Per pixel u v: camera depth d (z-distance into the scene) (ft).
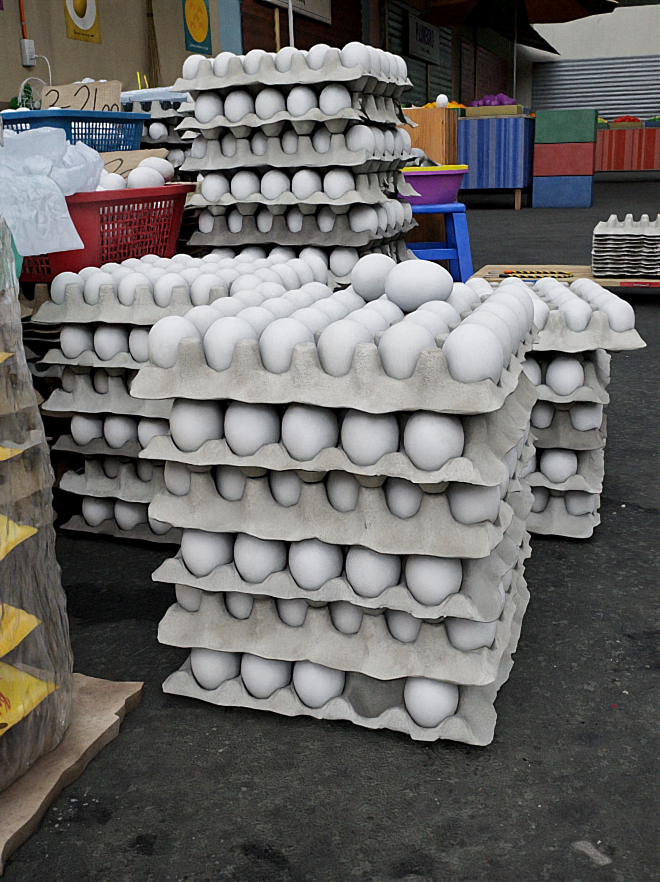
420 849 1.934
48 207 3.075
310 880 1.860
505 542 2.484
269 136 4.036
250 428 2.138
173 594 3.132
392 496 2.161
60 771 2.136
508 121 22.569
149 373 2.237
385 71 4.073
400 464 2.037
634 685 2.500
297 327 2.149
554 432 3.345
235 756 2.263
